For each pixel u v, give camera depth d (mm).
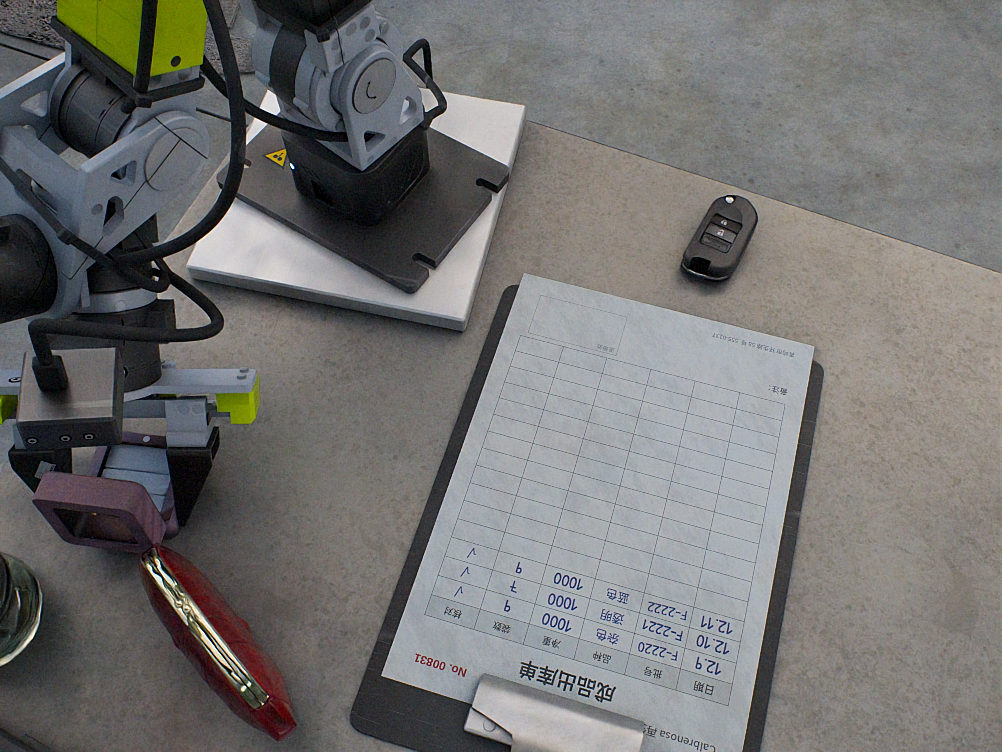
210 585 547
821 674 588
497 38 2035
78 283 522
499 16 2066
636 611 602
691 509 634
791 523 630
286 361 688
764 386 677
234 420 606
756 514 632
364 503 638
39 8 2058
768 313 710
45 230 512
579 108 1943
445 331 701
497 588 608
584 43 2030
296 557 621
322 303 709
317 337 698
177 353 691
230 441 659
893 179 1863
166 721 572
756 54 2018
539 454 652
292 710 542
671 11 2077
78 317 550
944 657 593
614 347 691
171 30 472
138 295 563
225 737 568
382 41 621
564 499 637
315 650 593
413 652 589
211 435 609
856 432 665
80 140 510
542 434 659
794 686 584
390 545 625
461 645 591
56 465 586
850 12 2081
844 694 582
